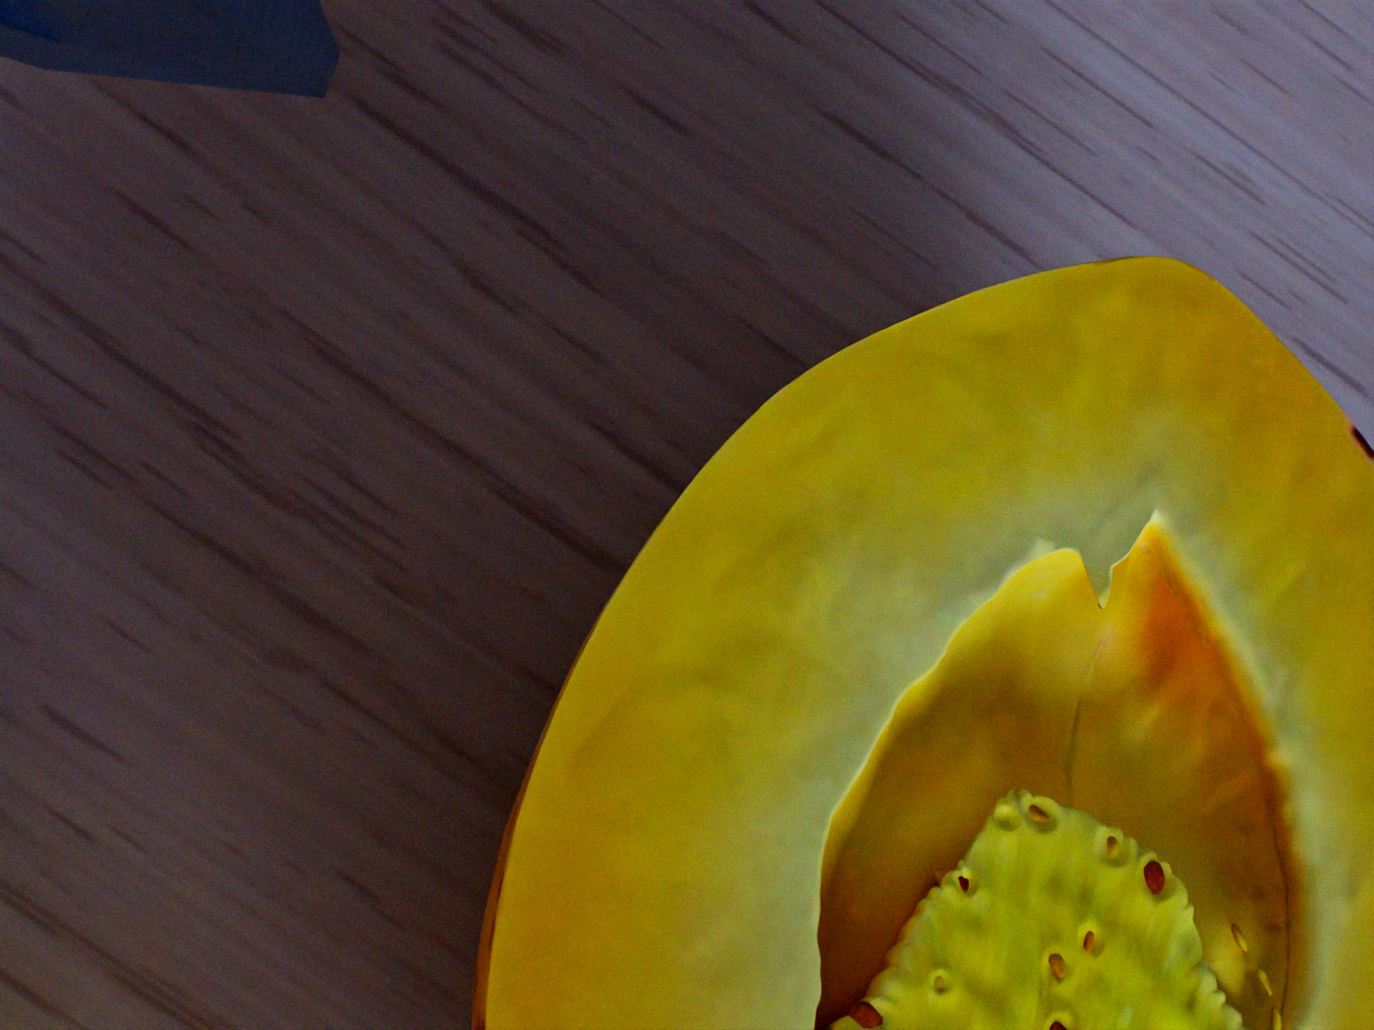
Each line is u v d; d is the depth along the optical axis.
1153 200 0.287
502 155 0.267
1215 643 0.231
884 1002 0.211
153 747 0.240
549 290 0.264
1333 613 0.233
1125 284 0.238
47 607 0.241
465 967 0.241
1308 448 0.238
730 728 0.215
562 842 0.208
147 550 0.245
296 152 0.261
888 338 0.229
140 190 0.256
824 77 0.280
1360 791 0.229
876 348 0.229
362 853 0.242
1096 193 0.285
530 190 0.267
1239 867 0.227
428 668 0.249
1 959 0.230
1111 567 0.228
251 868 0.239
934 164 0.281
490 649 0.251
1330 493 0.237
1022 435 0.230
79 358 0.249
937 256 0.277
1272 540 0.234
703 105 0.275
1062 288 0.236
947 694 0.226
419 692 0.248
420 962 0.240
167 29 0.086
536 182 0.267
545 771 0.209
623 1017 0.205
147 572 0.244
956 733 0.226
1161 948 0.219
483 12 0.272
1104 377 0.234
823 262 0.273
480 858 0.245
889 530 0.224
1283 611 0.232
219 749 0.241
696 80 0.276
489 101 0.269
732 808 0.213
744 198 0.273
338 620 0.248
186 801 0.239
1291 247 0.290
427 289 0.261
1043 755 0.229
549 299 0.264
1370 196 0.295
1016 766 0.227
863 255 0.275
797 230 0.274
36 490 0.244
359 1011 0.237
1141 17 0.294
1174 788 0.230
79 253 0.252
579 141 0.270
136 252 0.254
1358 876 0.226
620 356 0.264
